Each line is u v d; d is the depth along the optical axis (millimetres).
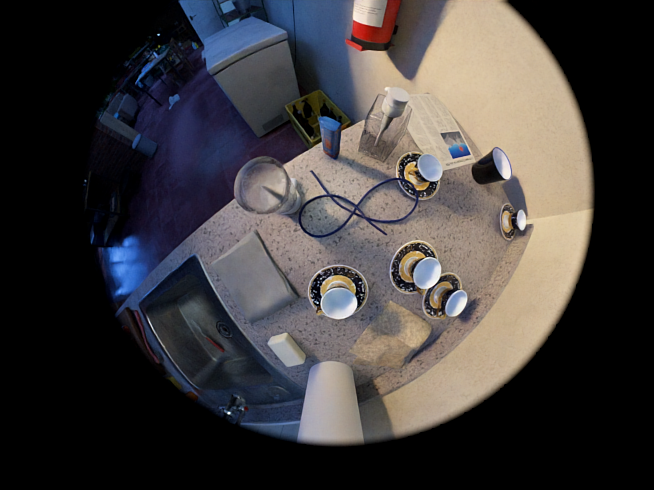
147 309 206
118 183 964
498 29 118
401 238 306
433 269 248
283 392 182
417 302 270
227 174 1263
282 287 263
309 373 206
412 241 290
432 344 228
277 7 692
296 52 1067
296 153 1323
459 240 305
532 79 128
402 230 310
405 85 525
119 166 898
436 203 325
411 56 401
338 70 822
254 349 224
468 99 338
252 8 785
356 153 348
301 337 246
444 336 228
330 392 138
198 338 326
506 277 227
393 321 253
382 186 331
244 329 241
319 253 295
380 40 349
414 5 230
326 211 316
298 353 216
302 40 855
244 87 789
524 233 268
